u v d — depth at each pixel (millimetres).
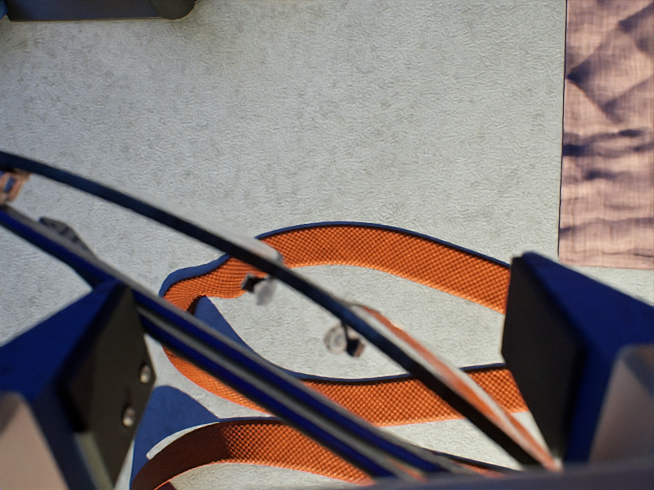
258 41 295
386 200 284
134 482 274
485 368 273
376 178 285
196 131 292
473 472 92
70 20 301
